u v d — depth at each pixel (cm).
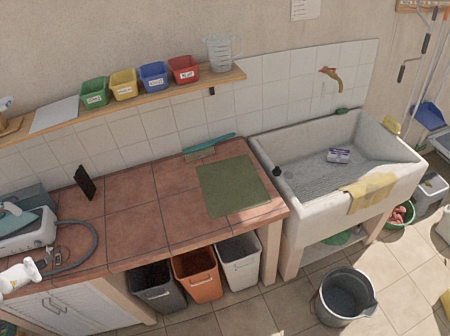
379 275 167.3
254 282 167.8
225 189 118.7
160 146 132.5
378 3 119.4
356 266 174.4
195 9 96.6
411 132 210.7
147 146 129.7
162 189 121.2
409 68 158.6
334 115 158.3
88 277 92.4
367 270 171.2
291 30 116.0
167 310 153.7
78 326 129.3
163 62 99.3
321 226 120.5
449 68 163.2
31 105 95.5
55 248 99.7
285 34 116.4
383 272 168.4
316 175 159.0
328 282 154.0
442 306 143.1
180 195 118.0
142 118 118.9
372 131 156.0
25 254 97.2
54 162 115.6
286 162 168.3
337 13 117.0
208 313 159.3
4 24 73.1
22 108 94.6
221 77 99.9
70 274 91.2
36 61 86.0
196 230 104.4
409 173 121.7
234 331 150.1
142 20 92.4
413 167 122.9
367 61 141.9
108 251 98.7
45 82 92.5
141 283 145.9
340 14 117.8
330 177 150.4
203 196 116.8
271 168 129.3
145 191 120.9
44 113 92.2
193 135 135.3
